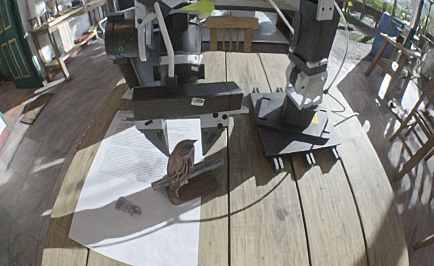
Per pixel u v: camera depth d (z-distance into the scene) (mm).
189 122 494
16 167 763
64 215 221
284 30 3070
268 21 3100
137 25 190
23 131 1117
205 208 306
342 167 367
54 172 904
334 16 1862
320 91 377
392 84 1632
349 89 1883
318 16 261
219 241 249
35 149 1006
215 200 321
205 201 318
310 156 380
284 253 219
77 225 215
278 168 360
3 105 1339
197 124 489
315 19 270
